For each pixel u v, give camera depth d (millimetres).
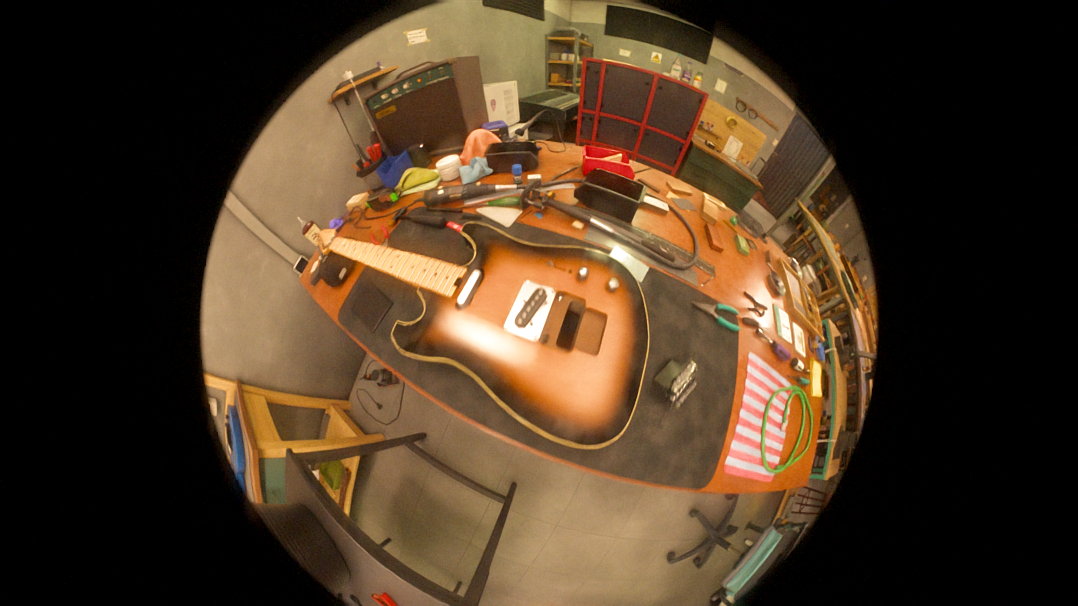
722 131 735
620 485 839
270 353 402
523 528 763
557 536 738
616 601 451
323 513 150
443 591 142
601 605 447
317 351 715
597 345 297
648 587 476
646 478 256
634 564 602
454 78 316
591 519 772
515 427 298
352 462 688
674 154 993
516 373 272
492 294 308
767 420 258
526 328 291
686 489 240
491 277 318
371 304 380
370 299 385
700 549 478
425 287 300
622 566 607
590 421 254
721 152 862
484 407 309
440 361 287
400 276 304
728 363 316
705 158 881
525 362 277
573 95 1330
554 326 301
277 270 379
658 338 342
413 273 306
